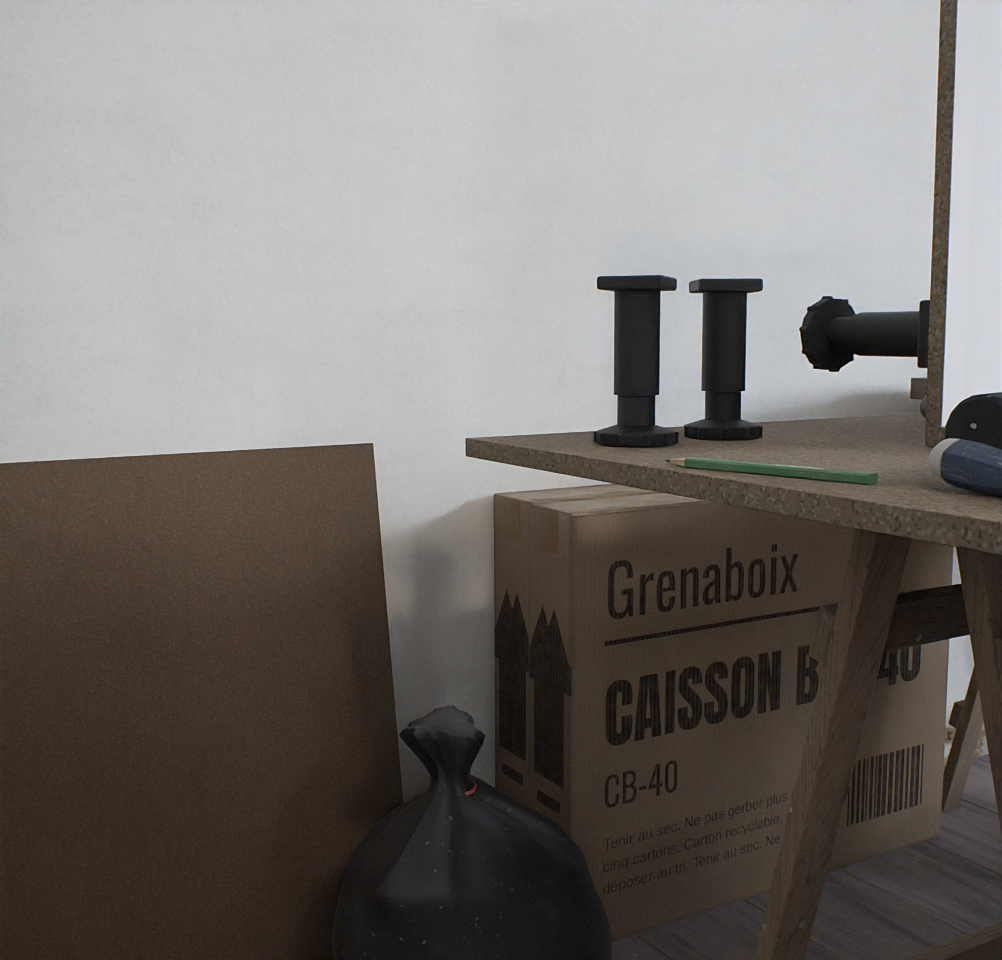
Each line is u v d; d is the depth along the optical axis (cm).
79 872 141.4
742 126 191.3
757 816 177.5
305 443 159.2
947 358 101.1
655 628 163.7
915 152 211.8
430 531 170.2
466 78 165.6
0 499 139.6
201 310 150.3
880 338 108.1
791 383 202.4
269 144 152.5
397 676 169.9
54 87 138.8
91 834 142.4
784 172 196.8
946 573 193.5
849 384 209.4
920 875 185.5
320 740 157.5
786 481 79.2
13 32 135.9
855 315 111.7
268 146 152.4
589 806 161.2
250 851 151.9
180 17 145.2
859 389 210.8
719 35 187.1
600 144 177.9
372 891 127.6
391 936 125.6
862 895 179.0
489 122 168.1
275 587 155.7
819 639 95.2
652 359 103.6
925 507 67.2
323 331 158.8
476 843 128.9
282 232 154.6
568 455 97.7
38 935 138.7
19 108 137.1
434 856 127.3
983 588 86.9
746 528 170.4
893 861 190.5
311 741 156.9
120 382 146.1
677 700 167.1
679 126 185.0
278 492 156.7
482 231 169.4
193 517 150.9
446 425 169.7
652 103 181.9
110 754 144.1
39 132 138.5
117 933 143.2
